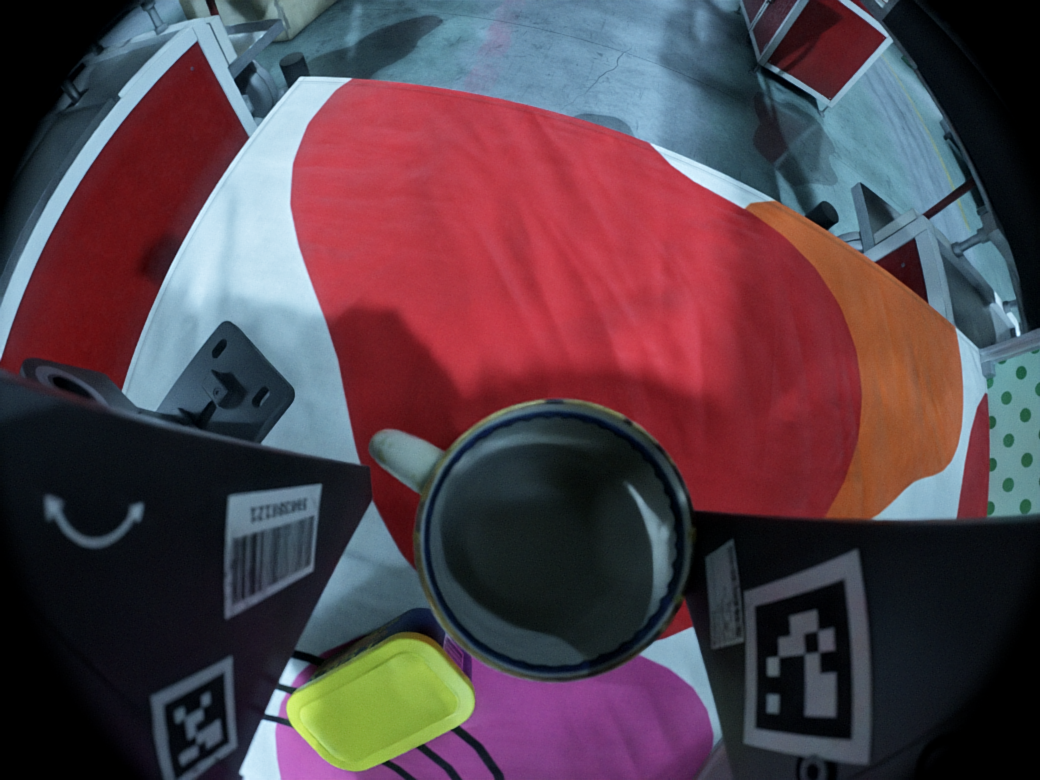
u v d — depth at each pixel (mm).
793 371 255
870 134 1762
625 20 1581
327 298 224
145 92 405
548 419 96
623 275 251
